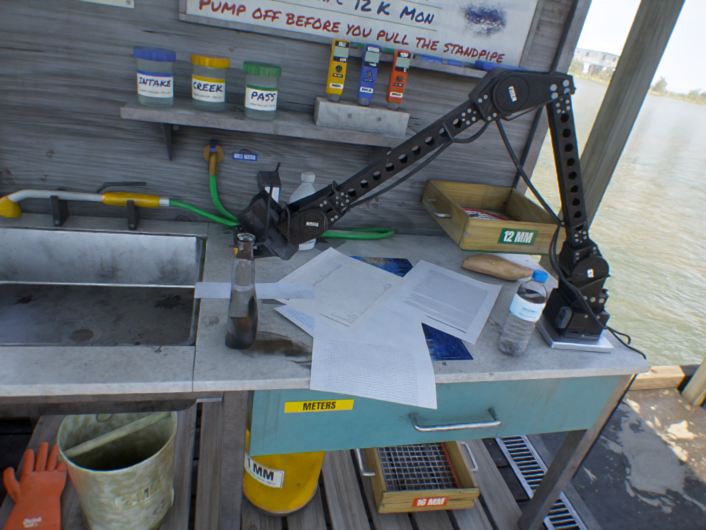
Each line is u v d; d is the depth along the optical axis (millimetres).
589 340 964
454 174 1302
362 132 1031
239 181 1175
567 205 853
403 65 1008
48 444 1221
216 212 1202
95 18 932
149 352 736
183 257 1127
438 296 1050
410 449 1452
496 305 1061
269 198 818
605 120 1443
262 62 1047
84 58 963
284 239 864
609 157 1475
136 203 1067
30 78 958
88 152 1059
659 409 2259
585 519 1636
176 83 1029
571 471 1130
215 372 723
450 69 1072
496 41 1132
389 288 1040
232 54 1025
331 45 1062
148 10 947
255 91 938
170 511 1146
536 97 731
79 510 1105
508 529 1259
